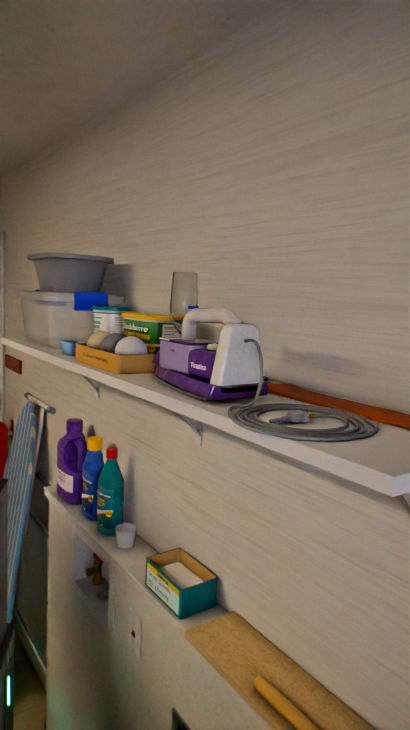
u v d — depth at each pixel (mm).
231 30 1132
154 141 1444
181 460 1376
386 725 870
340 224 919
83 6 1066
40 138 2014
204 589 1210
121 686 1468
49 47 1254
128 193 1581
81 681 1723
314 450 585
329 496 959
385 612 866
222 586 1241
